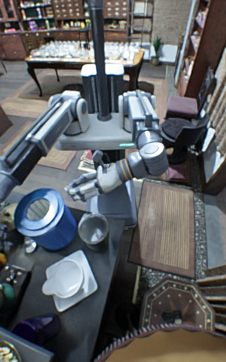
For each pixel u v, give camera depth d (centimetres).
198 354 10.9
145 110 49.7
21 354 23.3
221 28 168.9
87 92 88.0
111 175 39.1
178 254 142.5
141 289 127.3
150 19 381.9
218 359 10.3
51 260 63.8
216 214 166.1
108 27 398.7
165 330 15.7
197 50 193.1
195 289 82.2
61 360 44.0
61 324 50.4
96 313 52.6
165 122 197.6
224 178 154.9
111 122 89.6
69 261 58.7
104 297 55.7
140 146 44.5
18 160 51.2
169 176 191.4
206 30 174.8
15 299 52.2
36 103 321.5
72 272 59.6
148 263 138.6
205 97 194.0
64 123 69.8
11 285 54.9
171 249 145.5
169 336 14.6
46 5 404.9
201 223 161.0
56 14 400.9
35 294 56.1
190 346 12.1
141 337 15.4
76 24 419.3
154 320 74.3
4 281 55.6
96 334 48.8
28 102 325.7
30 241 67.8
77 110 72.9
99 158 38.1
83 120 78.0
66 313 52.5
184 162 212.7
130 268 136.9
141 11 373.4
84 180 46.2
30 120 283.6
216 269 111.5
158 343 13.5
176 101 229.9
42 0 396.8
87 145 84.3
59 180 198.4
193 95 237.6
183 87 265.8
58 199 56.9
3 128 259.2
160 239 151.5
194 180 195.7
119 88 86.7
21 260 63.6
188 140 172.9
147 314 76.1
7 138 253.1
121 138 81.8
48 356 23.4
